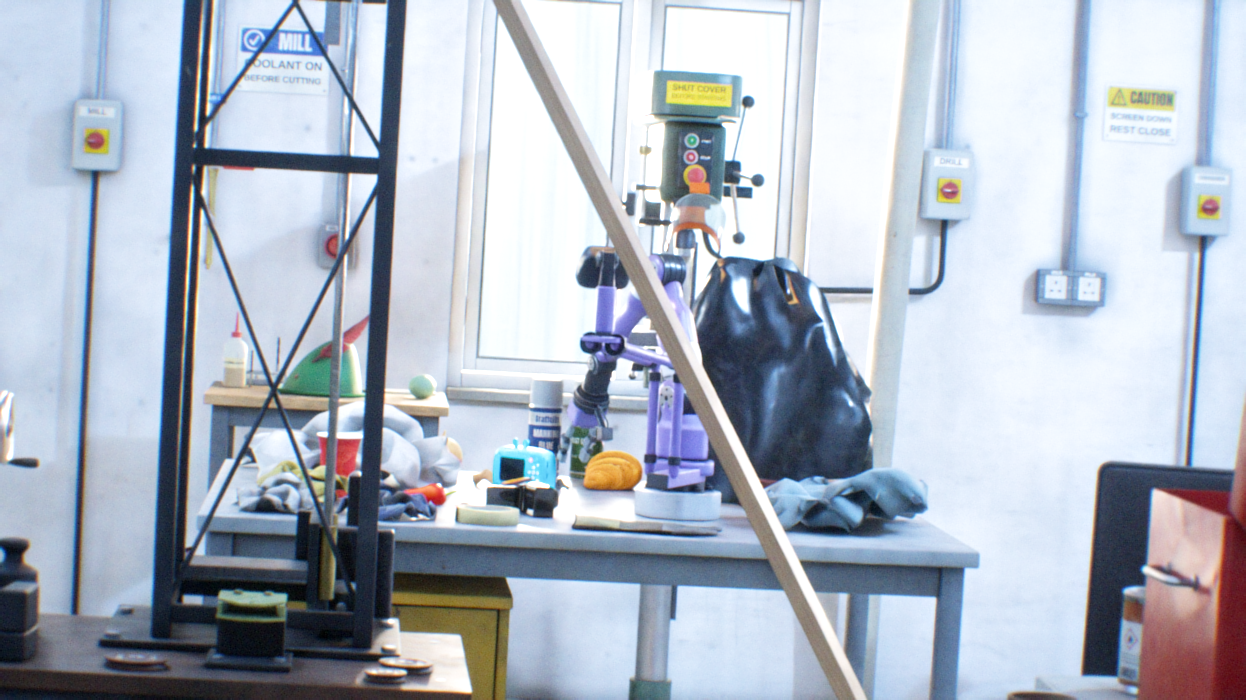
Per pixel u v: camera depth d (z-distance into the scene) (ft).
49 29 25.524
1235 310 26.488
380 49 25.765
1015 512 26.409
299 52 25.699
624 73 26.134
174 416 12.041
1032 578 26.449
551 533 16.480
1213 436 26.525
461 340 26.087
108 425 25.724
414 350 25.910
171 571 12.069
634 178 26.144
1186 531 8.607
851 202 26.160
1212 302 26.467
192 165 12.002
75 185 25.605
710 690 26.260
